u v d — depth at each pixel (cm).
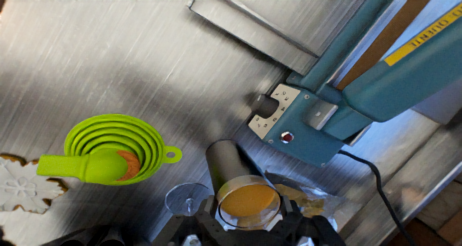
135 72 31.7
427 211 45.2
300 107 29.2
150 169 35.4
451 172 39.1
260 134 31.3
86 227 38.6
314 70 30.7
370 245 43.1
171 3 29.7
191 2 24.6
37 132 32.2
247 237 20.0
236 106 35.9
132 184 37.4
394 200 43.8
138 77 32.0
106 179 29.0
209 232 19.8
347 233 47.6
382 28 28.8
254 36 27.9
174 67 32.4
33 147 32.8
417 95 23.4
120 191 37.4
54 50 29.2
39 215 36.5
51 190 34.5
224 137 37.3
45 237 37.9
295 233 22.9
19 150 32.6
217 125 36.4
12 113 30.9
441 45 20.2
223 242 18.2
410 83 22.5
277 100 31.7
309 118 28.6
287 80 34.2
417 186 42.0
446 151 41.2
